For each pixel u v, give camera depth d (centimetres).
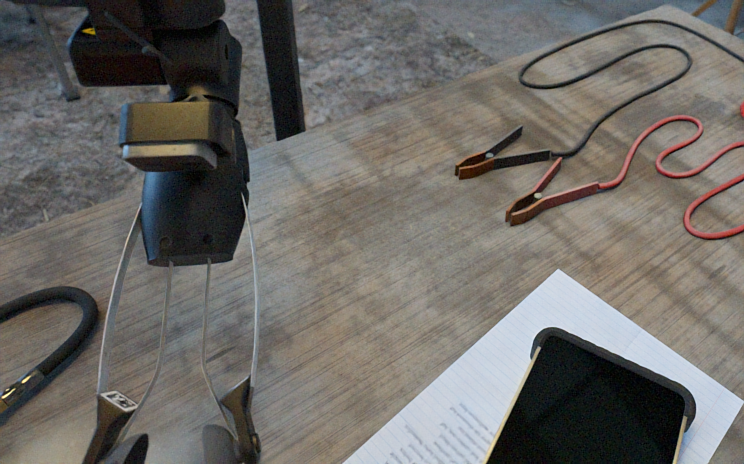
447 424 51.2
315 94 220.5
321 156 77.4
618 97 95.0
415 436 50.1
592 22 288.2
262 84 222.5
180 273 61.1
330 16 269.6
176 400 50.8
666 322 61.7
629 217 73.5
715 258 69.4
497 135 84.3
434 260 65.4
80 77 40.9
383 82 230.9
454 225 69.8
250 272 62.0
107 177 177.3
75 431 48.1
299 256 64.2
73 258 61.4
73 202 168.4
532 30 276.0
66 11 252.1
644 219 73.5
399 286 62.2
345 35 257.2
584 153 82.8
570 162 81.0
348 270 63.3
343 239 66.6
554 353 53.5
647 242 70.4
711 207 76.2
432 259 65.5
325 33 257.0
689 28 115.7
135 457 35.6
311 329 57.4
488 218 71.2
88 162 181.6
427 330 58.4
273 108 88.3
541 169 79.3
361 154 78.4
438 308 60.5
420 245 66.9
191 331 56.1
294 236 66.3
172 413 49.9
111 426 34.0
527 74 98.1
